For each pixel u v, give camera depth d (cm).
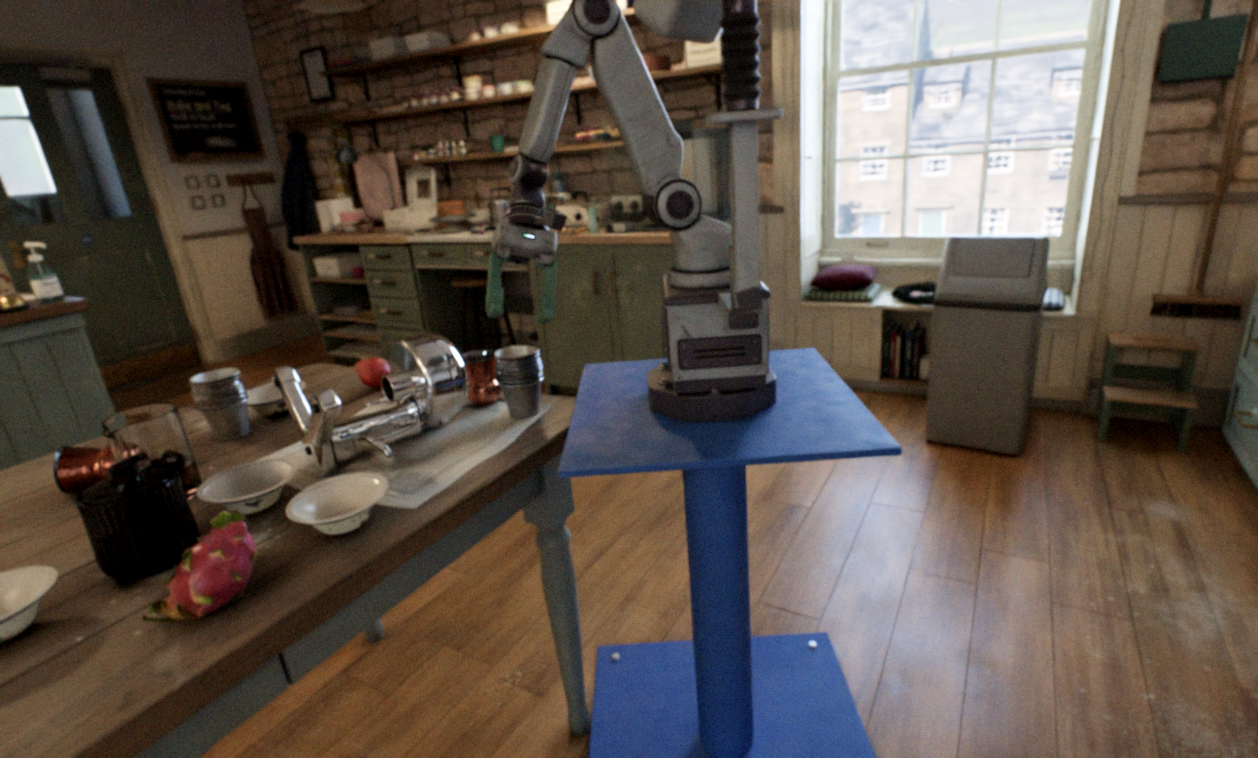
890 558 200.3
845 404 109.3
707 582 123.9
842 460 262.6
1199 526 203.4
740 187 59.7
